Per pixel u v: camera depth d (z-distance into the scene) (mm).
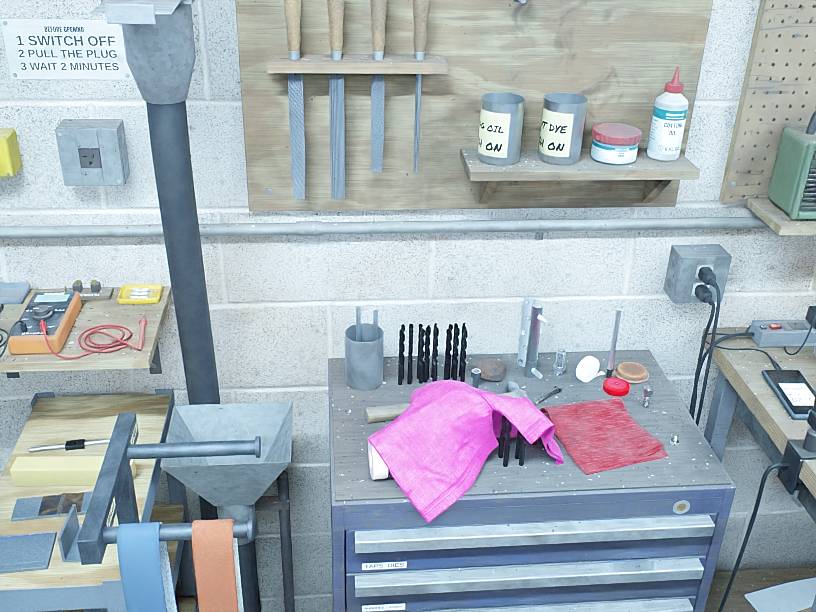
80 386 1813
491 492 1457
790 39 1579
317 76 1535
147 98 1331
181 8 1272
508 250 1757
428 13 1461
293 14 1433
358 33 1507
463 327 1704
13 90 1517
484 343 1856
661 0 1529
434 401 1459
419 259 1747
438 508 1437
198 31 1499
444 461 1444
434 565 1511
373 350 1664
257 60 1512
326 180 1629
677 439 1587
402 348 1711
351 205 1657
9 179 1590
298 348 1819
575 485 1479
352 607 1541
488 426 1477
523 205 1691
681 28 1556
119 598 1365
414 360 1807
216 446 1273
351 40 1511
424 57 1498
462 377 1728
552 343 1873
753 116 1643
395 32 1512
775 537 2218
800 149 1576
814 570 2202
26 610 1362
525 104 1595
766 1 1542
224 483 1581
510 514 1471
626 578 1534
